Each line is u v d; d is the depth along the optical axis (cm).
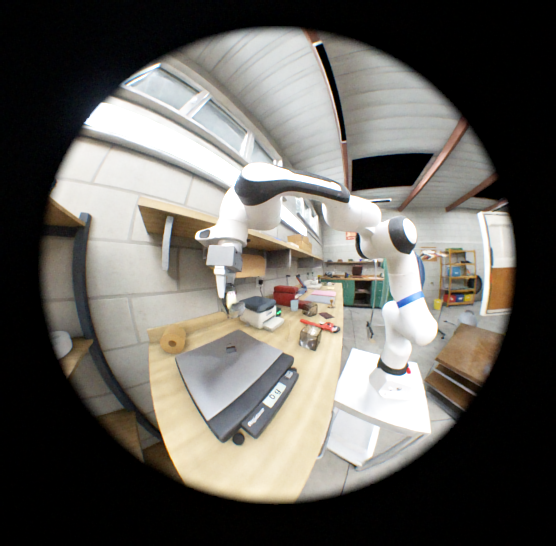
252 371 22.3
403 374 16.1
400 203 199.6
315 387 19.5
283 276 127.6
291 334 48.5
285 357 29.1
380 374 22.5
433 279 158.7
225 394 14.2
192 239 46.9
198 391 13.0
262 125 86.8
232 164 59.4
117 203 15.6
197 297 48.7
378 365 25.5
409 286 20.6
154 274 31.7
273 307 60.3
